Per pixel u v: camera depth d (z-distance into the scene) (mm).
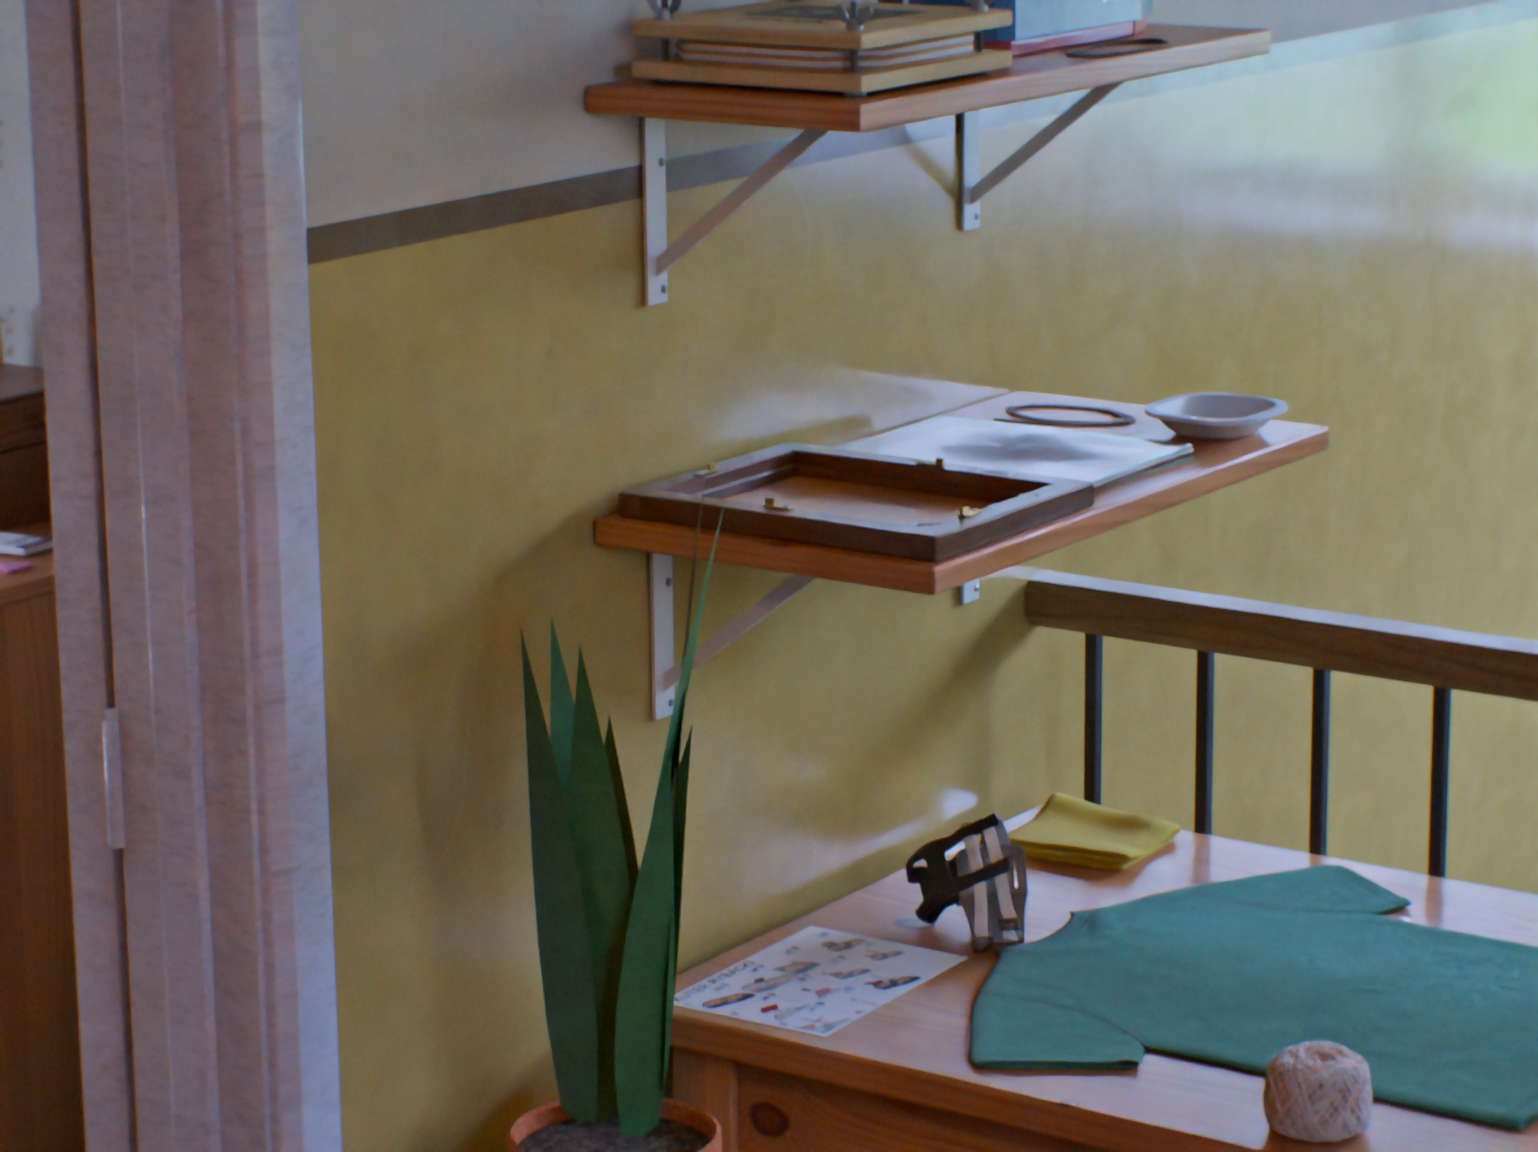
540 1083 2959
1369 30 3865
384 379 2709
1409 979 3006
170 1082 2750
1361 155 3885
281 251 2584
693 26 2813
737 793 3127
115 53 2586
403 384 2726
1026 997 2976
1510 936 3116
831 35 2747
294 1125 2710
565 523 2898
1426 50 3974
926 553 2775
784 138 3067
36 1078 4111
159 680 2660
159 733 2670
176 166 2573
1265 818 3894
